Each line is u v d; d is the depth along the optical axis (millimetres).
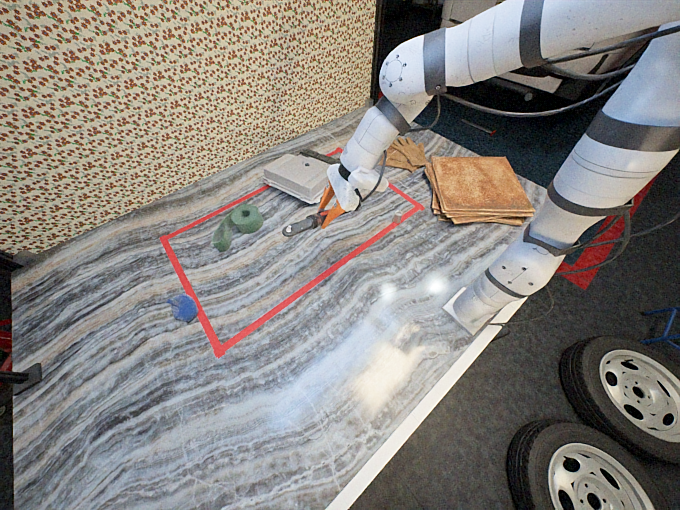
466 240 887
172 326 739
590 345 1352
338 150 1227
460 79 315
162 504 519
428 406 606
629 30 217
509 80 2388
